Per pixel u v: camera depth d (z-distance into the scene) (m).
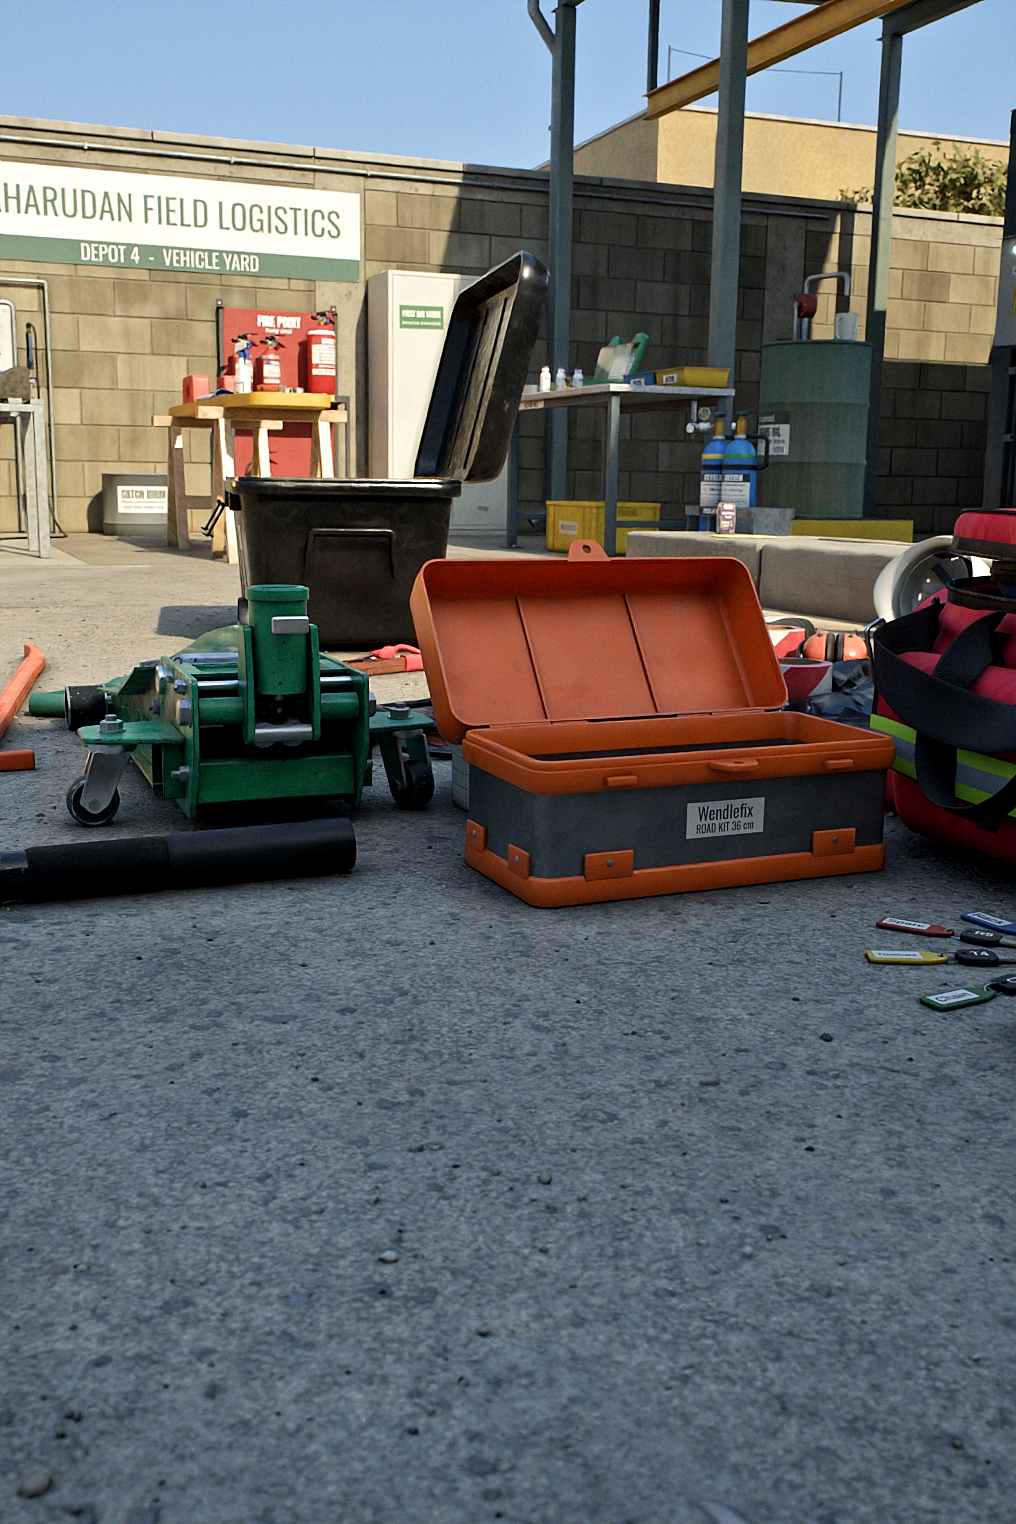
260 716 1.413
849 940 1.098
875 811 1.282
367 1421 0.530
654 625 1.480
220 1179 0.710
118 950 1.049
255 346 8.360
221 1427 0.525
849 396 7.451
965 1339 0.586
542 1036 0.899
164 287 8.232
